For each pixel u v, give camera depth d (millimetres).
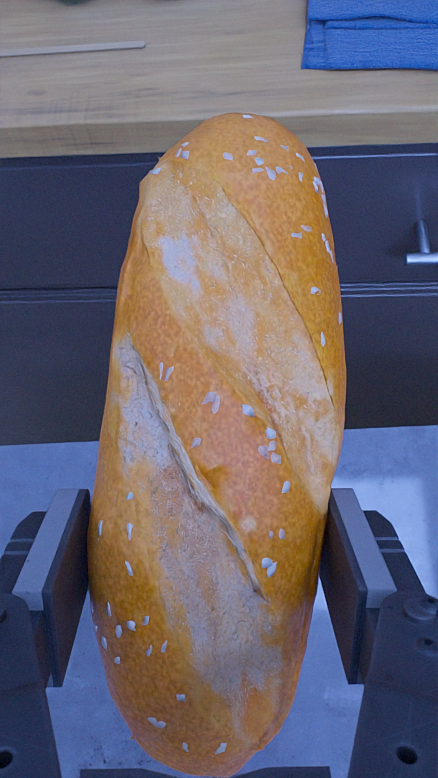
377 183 457
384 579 108
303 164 131
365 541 118
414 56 399
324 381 124
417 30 411
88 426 926
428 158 433
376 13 409
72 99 409
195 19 436
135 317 124
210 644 119
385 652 91
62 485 462
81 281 580
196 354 118
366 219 493
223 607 121
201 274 123
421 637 94
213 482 116
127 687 123
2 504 458
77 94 411
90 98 408
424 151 430
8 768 68
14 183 464
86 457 470
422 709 76
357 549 116
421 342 673
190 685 118
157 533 118
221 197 122
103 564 124
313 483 128
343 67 401
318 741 380
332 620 127
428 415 860
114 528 122
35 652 90
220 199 123
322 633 406
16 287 595
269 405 122
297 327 122
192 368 117
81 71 420
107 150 421
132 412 124
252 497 117
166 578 117
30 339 684
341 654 119
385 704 76
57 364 739
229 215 122
